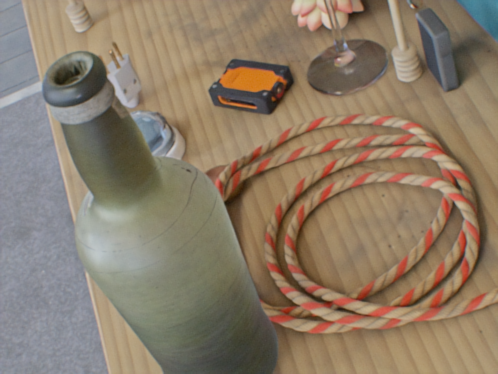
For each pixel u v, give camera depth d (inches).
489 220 26.97
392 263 26.95
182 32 37.82
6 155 95.04
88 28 39.96
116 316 28.65
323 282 27.21
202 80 35.31
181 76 35.86
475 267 26.02
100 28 39.79
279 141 31.48
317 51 34.47
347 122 31.19
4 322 79.43
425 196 28.28
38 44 40.37
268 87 32.85
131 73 34.69
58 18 41.33
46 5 42.38
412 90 31.58
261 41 35.87
